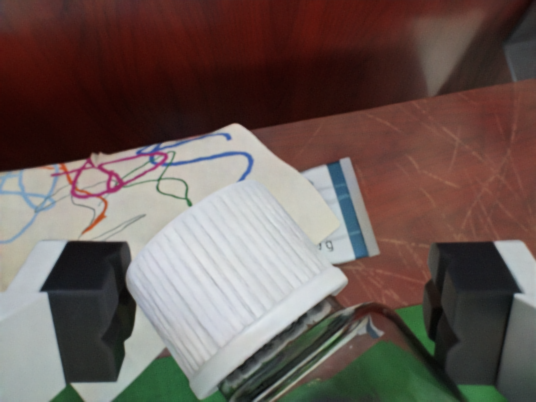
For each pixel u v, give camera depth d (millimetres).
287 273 94
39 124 356
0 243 289
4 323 87
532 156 316
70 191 296
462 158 316
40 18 261
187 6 274
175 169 303
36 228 289
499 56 395
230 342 90
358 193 305
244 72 346
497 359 98
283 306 91
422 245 304
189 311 93
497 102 324
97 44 288
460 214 308
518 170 314
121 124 379
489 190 311
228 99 376
